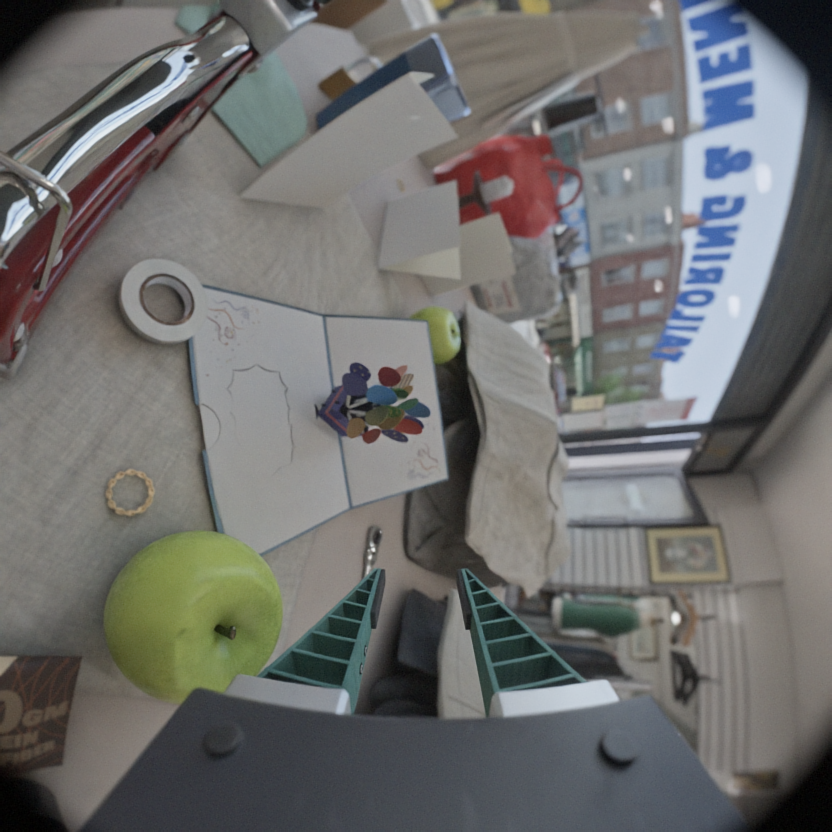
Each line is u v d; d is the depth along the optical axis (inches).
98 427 4.55
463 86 18.38
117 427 4.85
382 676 11.19
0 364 2.77
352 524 10.82
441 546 15.69
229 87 4.18
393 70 8.52
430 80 8.03
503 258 16.71
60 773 2.56
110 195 3.89
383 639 11.59
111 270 4.74
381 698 9.51
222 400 6.75
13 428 3.34
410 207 14.68
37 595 3.27
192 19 5.16
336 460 10.12
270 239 8.46
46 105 3.04
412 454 12.01
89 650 3.71
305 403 9.14
